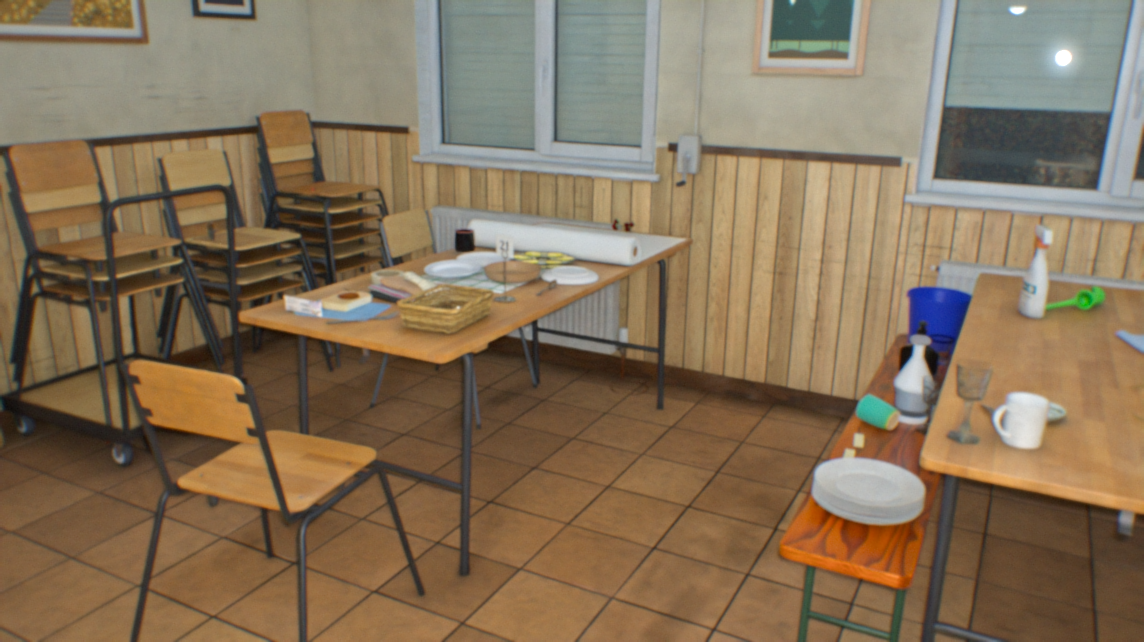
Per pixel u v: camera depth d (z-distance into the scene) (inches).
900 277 140.67
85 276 125.68
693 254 156.19
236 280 137.70
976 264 133.61
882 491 82.14
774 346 153.50
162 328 157.96
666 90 150.85
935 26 129.35
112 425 127.28
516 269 123.19
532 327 160.42
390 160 182.24
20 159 129.36
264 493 84.45
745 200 149.29
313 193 166.72
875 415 99.95
